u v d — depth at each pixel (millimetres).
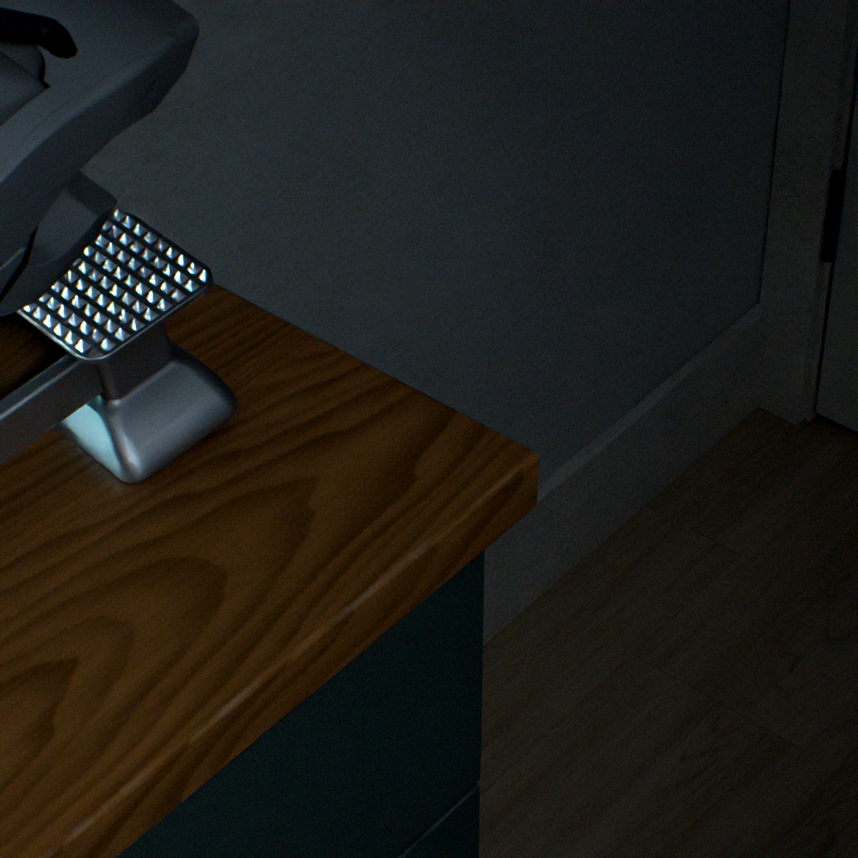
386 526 1020
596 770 2117
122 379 1031
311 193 1751
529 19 1878
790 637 2238
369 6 1712
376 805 1113
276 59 1656
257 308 1128
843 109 2235
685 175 2180
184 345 1108
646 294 2217
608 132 2043
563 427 2199
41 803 907
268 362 1099
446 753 1146
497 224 1967
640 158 2104
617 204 2106
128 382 1035
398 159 1819
